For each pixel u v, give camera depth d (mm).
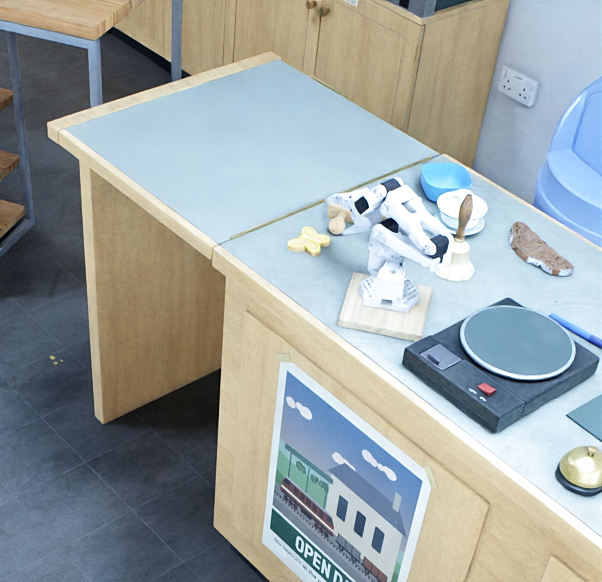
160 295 2913
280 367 2158
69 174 3962
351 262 2086
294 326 2004
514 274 2086
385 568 2193
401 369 1884
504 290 2050
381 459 2032
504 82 3644
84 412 3133
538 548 1809
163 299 2930
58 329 3373
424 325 1943
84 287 3519
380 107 3613
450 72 3543
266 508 2469
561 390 1845
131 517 2878
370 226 1943
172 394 3199
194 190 2228
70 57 4576
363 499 2141
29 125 4185
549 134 3636
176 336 3061
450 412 1818
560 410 1834
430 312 1994
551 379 1824
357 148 2369
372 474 2077
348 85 3682
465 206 1974
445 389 1826
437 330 1960
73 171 3977
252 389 2281
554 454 1764
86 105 4306
